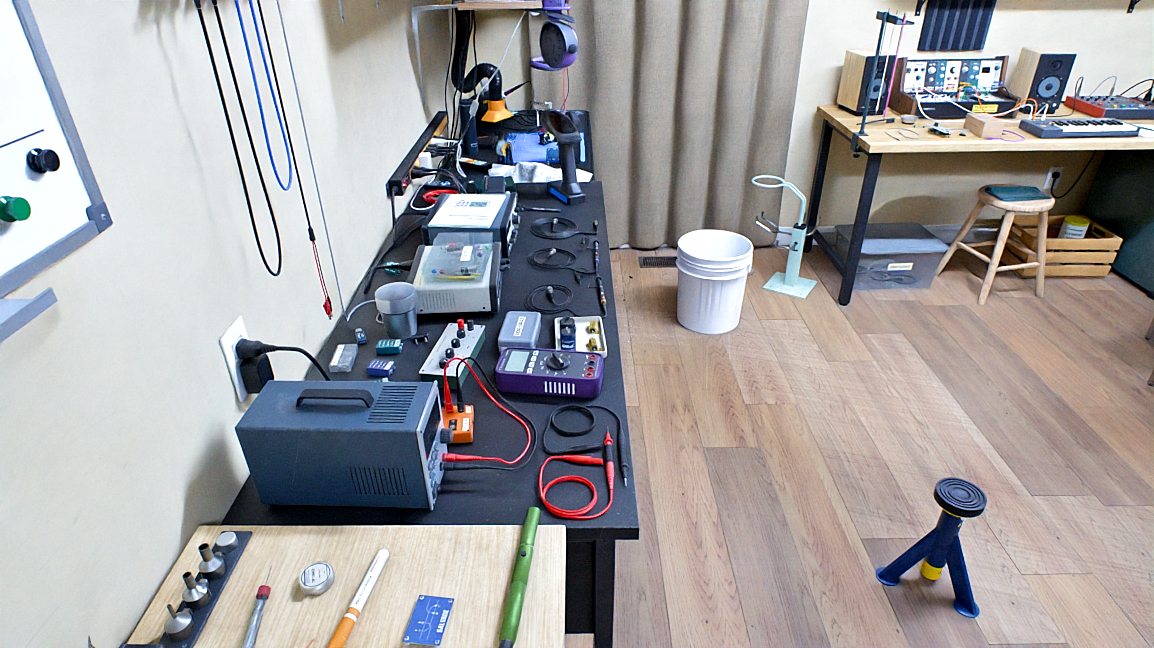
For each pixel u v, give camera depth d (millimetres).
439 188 2093
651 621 1684
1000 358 2640
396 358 1288
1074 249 3115
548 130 1956
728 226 3467
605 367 1245
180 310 875
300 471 916
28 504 627
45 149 622
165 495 838
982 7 2989
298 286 1248
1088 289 3103
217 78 879
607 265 1615
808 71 3159
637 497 2050
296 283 1240
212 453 947
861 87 2926
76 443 689
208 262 943
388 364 1240
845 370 2595
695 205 3425
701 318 2817
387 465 902
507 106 3267
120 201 761
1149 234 3005
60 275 670
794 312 2986
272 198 1145
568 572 1053
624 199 3477
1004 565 1798
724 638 1638
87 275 708
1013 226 3262
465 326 1318
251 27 1075
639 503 2028
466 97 3191
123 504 759
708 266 2676
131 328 778
